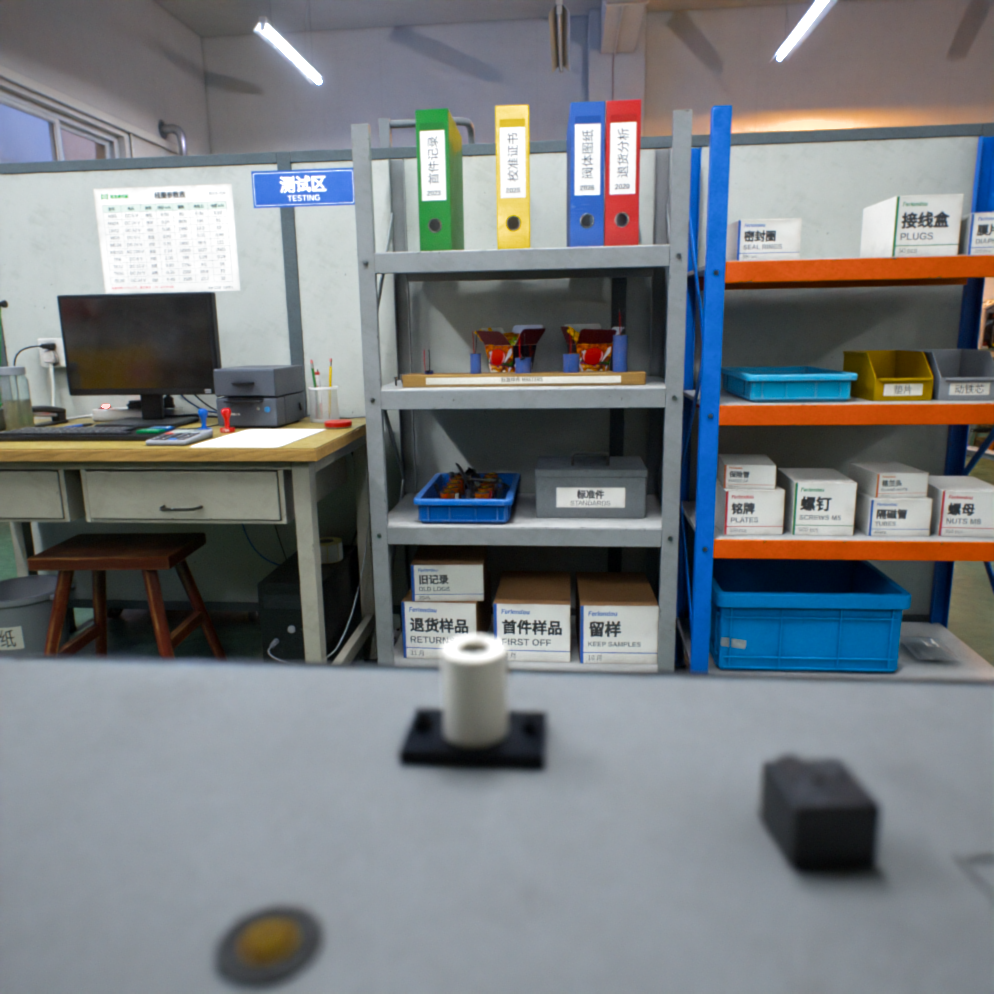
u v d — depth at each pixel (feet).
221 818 1.100
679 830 1.057
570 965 0.838
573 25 23.738
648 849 1.020
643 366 7.324
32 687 1.518
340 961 0.848
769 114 23.715
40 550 8.333
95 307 6.959
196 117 24.561
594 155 5.838
